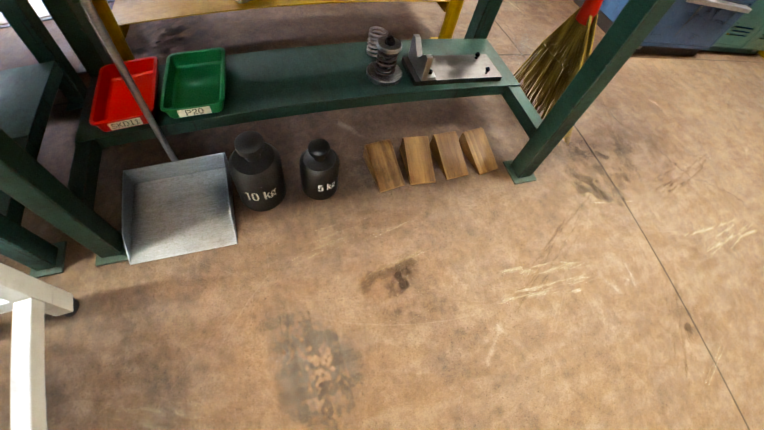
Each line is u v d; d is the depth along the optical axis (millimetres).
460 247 815
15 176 403
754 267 929
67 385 541
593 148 1067
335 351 661
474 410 637
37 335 475
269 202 764
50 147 783
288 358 640
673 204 1004
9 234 521
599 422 648
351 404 616
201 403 574
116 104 678
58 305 550
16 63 914
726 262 920
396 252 786
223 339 638
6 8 589
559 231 880
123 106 678
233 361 621
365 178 873
